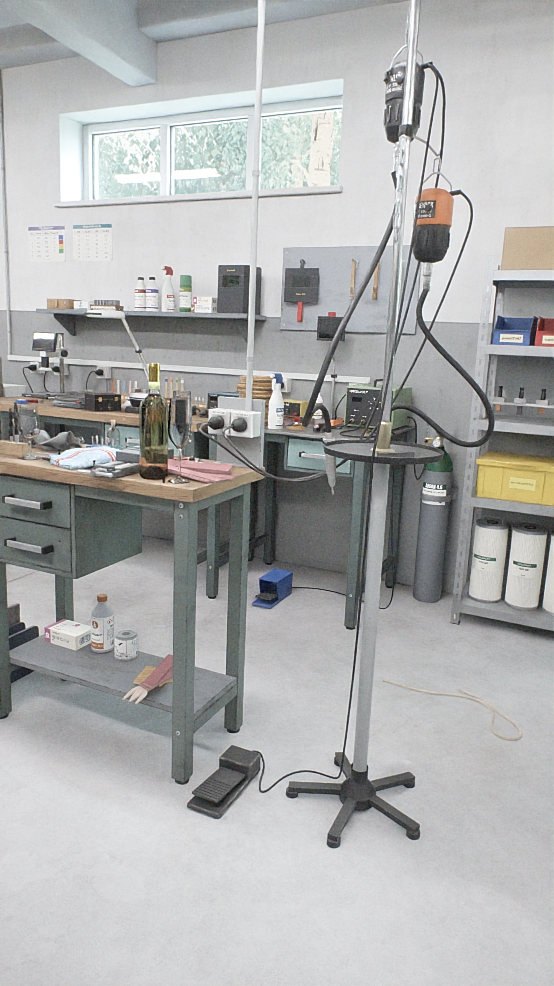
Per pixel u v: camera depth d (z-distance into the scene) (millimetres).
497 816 1847
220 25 3482
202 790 1824
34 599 3213
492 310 3216
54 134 4102
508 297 3177
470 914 1521
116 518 2087
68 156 4173
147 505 1804
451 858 1686
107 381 4110
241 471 1963
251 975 1351
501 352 2863
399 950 1422
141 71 3638
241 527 2037
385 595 3468
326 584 3591
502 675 2660
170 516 4205
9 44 3919
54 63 4019
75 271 4203
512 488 2963
